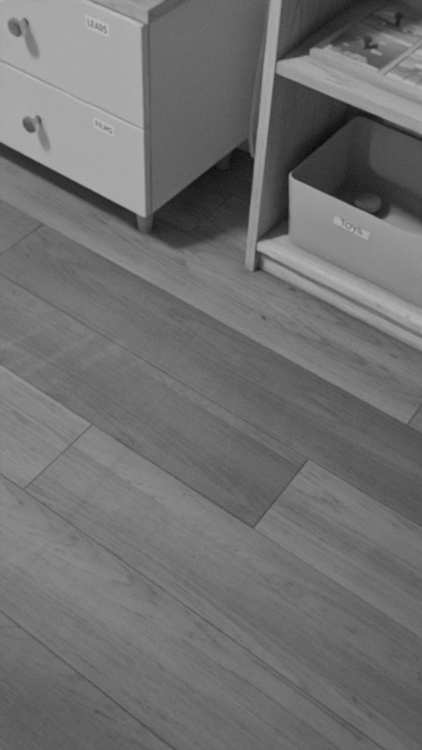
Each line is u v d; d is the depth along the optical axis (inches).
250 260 65.06
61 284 63.95
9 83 63.13
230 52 61.94
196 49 58.16
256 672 45.59
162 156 61.04
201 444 55.02
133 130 58.11
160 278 64.87
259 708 44.39
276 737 43.51
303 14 52.71
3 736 42.97
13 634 46.35
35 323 61.25
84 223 68.59
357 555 50.37
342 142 64.33
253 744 43.24
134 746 42.92
